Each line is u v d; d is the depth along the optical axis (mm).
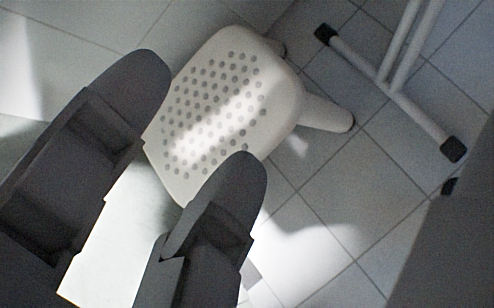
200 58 724
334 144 788
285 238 824
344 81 789
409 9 568
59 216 82
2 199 78
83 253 525
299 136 833
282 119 617
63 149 90
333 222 771
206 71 712
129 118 112
